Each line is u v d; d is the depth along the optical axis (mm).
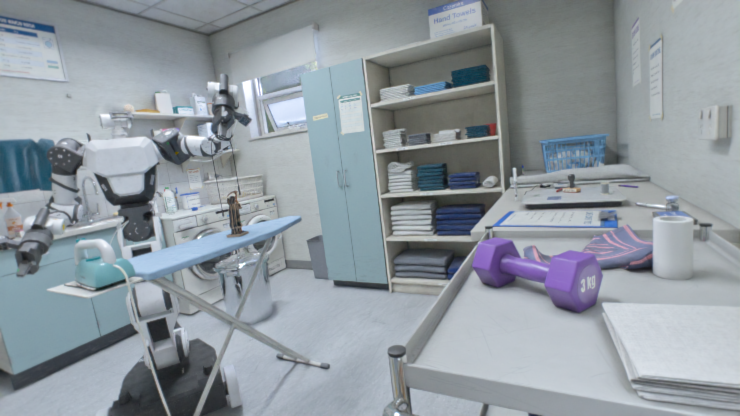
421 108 3033
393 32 3027
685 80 1090
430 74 2946
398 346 428
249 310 2684
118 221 2615
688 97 1072
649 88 1523
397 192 2890
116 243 2621
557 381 388
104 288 1112
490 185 2499
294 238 3957
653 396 344
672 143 1247
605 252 742
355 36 3191
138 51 3306
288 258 4053
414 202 2962
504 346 468
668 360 355
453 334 513
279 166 3867
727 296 521
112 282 1108
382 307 2742
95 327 2478
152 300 1629
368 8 3088
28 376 2197
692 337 386
